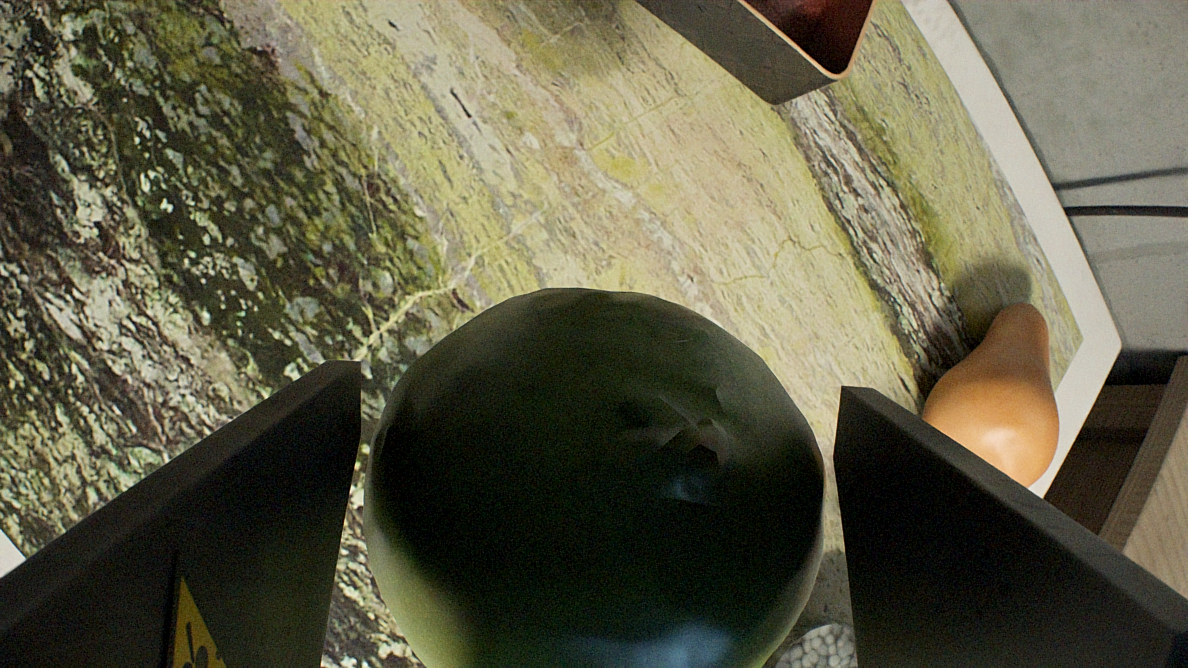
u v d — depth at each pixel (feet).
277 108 0.866
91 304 0.769
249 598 0.224
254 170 0.854
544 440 0.286
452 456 0.292
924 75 1.348
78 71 0.756
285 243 0.870
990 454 1.147
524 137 1.003
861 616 0.313
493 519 0.282
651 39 1.091
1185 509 1.641
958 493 0.239
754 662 0.321
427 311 0.944
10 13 0.711
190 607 0.181
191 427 0.818
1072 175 1.736
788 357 1.178
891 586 0.285
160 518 0.169
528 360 0.304
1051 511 0.202
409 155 0.937
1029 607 0.189
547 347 0.306
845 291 1.233
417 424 0.309
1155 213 1.475
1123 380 2.021
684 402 0.301
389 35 0.926
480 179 0.977
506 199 0.991
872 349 1.256
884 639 0.286
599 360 0.303
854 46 1.088
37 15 0.727
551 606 0.281
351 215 0.905
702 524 0.287
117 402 0.780
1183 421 1.634
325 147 0.892
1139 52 1.390
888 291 1.277
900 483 0.287
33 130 0.733
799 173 1.200
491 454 0.286
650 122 1.086
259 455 0.234
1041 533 0.188
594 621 0.281
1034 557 0.190
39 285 0.741
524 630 0.285
